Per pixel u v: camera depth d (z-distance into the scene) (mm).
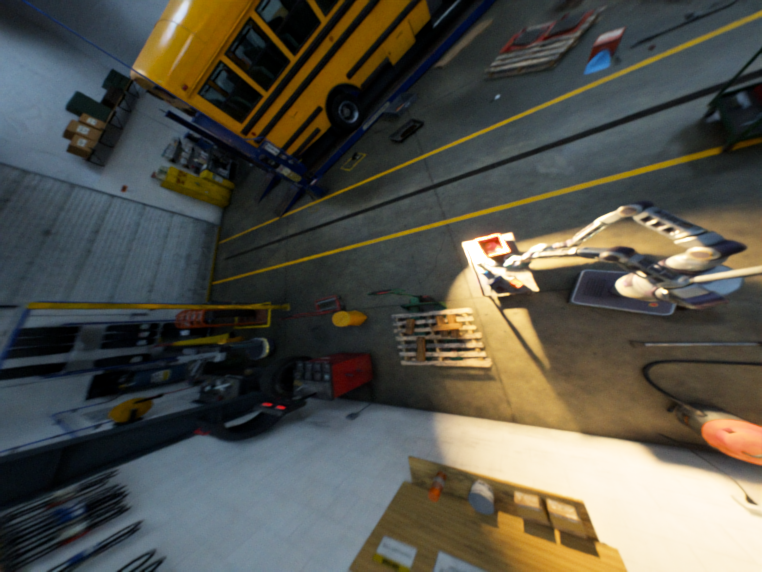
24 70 5007
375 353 3215
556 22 3124
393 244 3610
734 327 1733
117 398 4085
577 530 1051
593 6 3059
